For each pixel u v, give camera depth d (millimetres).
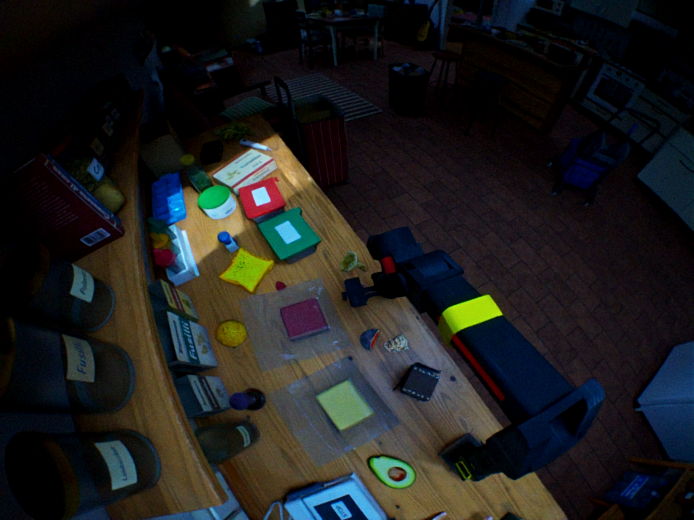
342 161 1742
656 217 1821
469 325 252
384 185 2052
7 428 124
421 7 3479
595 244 1695
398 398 534
